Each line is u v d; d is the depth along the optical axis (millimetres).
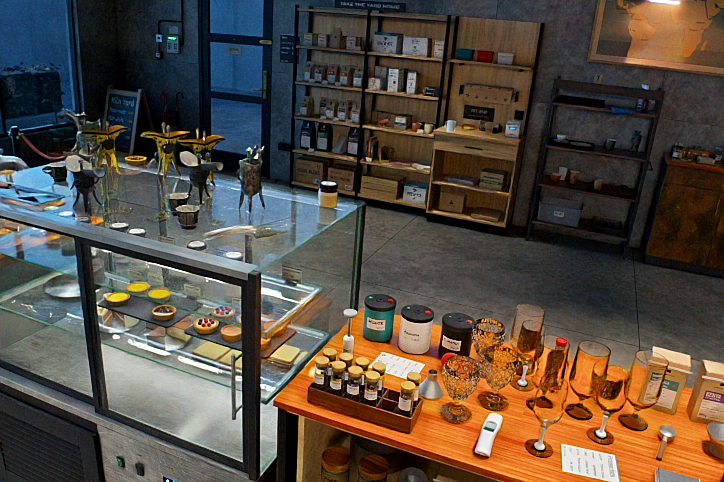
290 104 6525
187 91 7003
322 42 5884
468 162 5898
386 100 6077
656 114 4792
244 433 1602
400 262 4806
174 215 1730
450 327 1697
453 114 5853
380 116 6035
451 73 5707
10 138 6104
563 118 5467
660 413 1560
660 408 1564
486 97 5558
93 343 1744
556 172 5644
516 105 5591
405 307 1779
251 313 1445
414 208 6243
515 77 5515
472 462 1338
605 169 5460
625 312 4216
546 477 1305
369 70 5976
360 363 1479
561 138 5316
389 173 6281
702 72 4885
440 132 5458
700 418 1523
